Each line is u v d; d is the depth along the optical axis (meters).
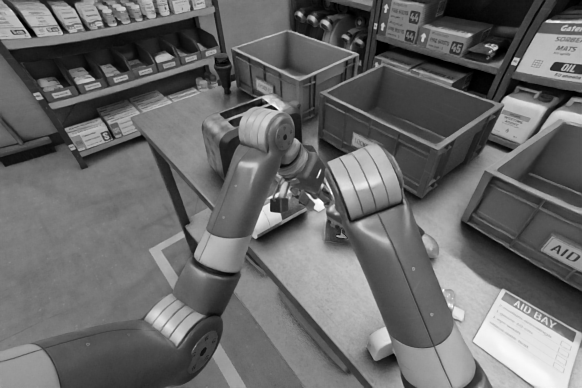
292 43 1.434
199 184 0.965
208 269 0.453
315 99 1.170
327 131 1.076
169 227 1.977
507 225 0.743
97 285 1.713
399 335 0.334
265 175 0.459
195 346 0.426
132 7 2.138
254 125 0.456
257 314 1.301
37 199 2.201
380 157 0.314
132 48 2.540
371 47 2.775
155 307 0.447
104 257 1.838
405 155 0.866
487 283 0.707
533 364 0.600
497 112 0.913
